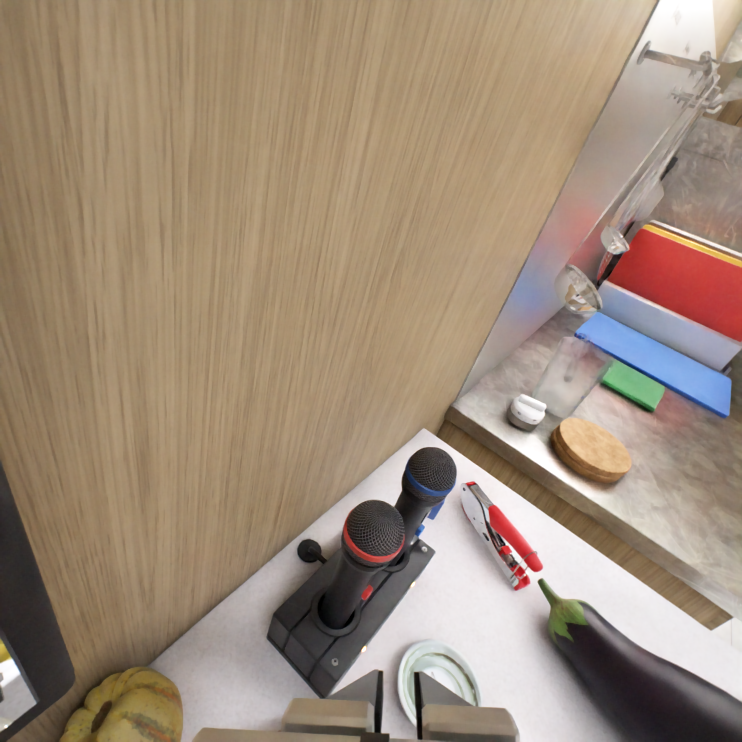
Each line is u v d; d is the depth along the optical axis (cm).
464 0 26.2
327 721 12.4
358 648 44.0
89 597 29.7
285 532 54.4
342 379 42.6
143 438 25.3
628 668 47.8
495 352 97.8
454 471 43.2
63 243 16.2
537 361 116.8
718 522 83.2
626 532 77.6
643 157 112.1
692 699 44.0
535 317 116.5
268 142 20.9
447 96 30.3
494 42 31.1
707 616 75.9
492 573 62.0
